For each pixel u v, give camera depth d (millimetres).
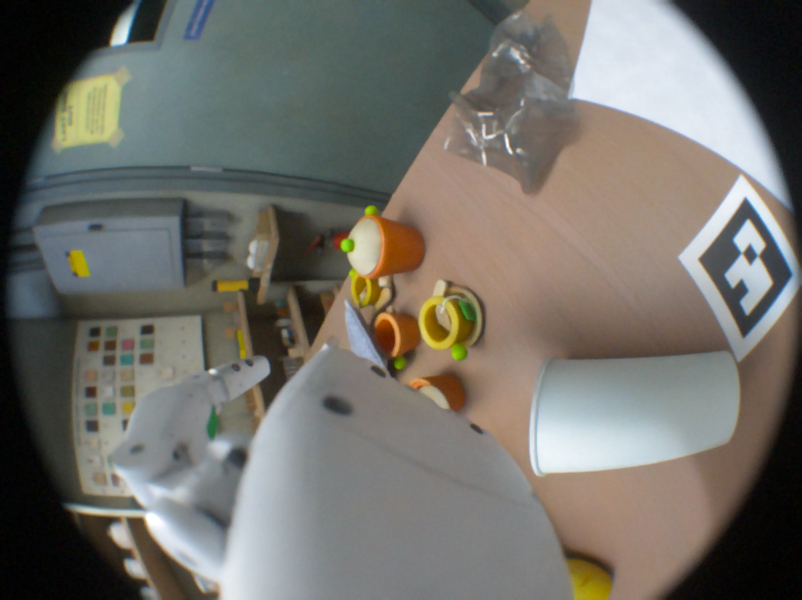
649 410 96
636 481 132
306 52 510
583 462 117
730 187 77
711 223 97
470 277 276
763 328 61
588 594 93
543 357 215
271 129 667
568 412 128
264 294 978
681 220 118
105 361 654
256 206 865
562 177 191
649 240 141
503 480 53
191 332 1013
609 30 111
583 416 121
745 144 52
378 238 279
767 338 57
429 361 327
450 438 62
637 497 127
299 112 664
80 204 392
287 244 1087
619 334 163
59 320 543
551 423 132
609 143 153
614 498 144
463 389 286
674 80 86
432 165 309
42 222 254
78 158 300
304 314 1450
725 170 77
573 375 141
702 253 107
